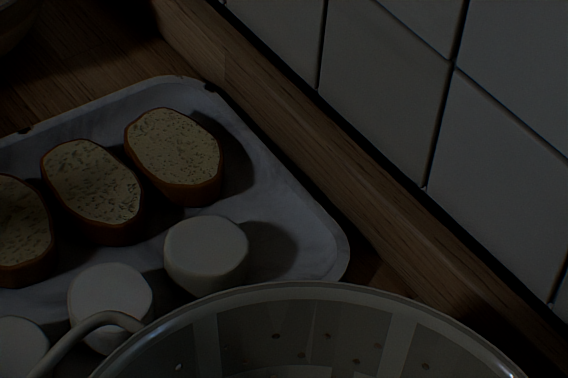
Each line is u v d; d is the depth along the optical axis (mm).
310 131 685
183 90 756
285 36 704
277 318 538
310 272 667
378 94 644
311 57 688
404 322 530
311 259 674
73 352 622
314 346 552
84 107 734
